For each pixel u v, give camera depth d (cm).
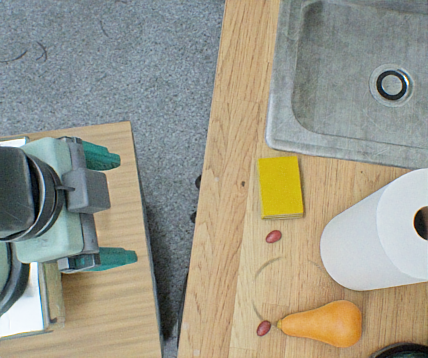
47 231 51.6
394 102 127.0
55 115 196.9
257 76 107.8
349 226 86.6
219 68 107.5
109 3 206.0
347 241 87.3
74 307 105.7
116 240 108.5
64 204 52.3
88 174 52.7
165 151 197.4
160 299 188.0
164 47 204.4
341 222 91.9
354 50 128.8
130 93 200.3
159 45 204.4
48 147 52.8
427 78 128.8
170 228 192.6
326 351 99.3
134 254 62.3
